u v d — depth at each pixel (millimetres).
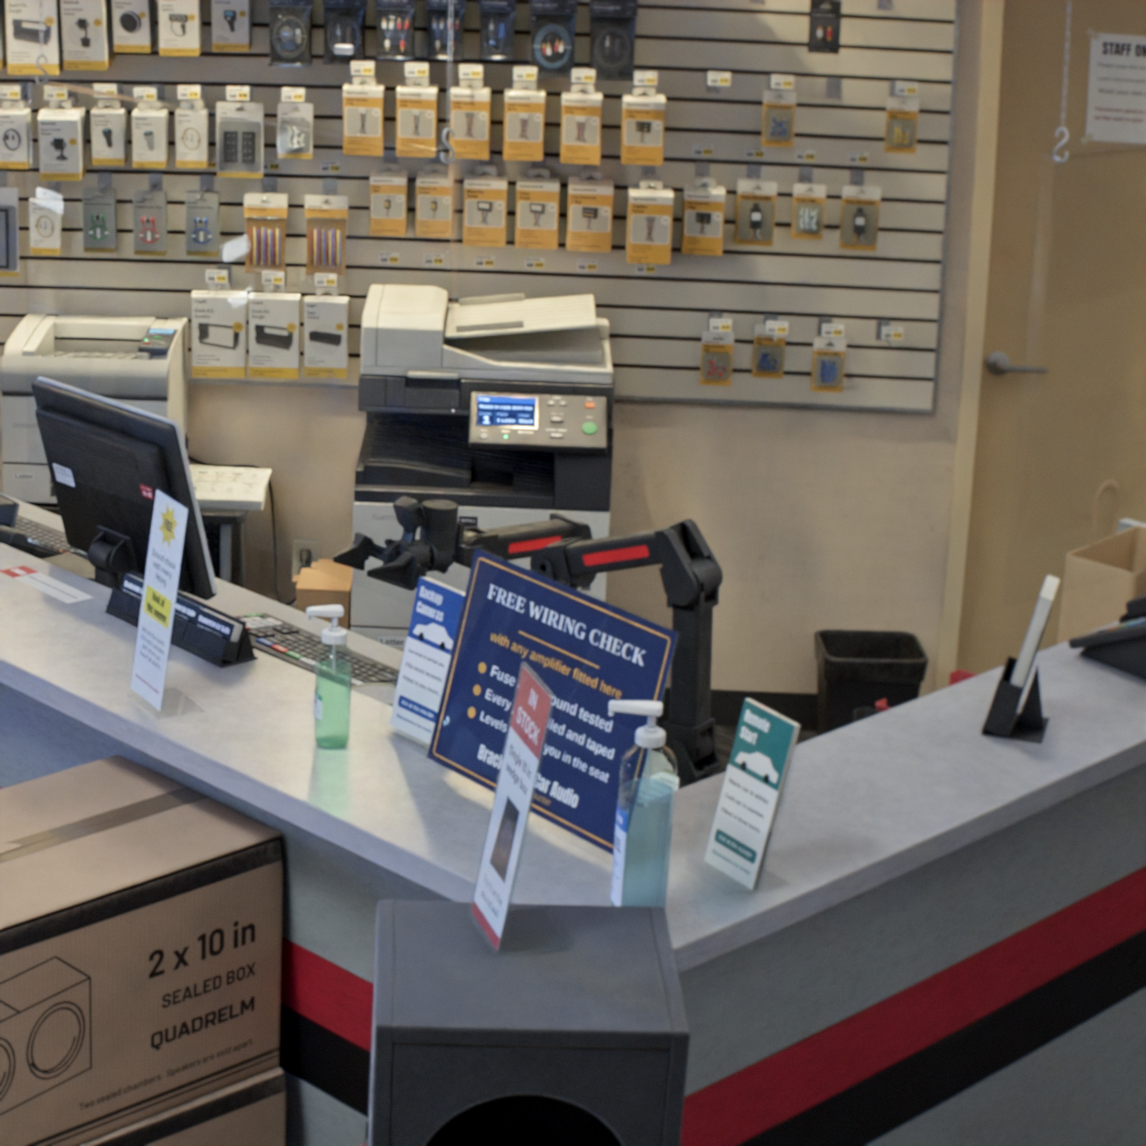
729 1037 3411
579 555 4221
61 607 4273
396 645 6497
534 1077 2771
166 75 6800
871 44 6534
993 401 6912
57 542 5441
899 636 6937
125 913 3592
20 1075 3542
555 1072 2768
